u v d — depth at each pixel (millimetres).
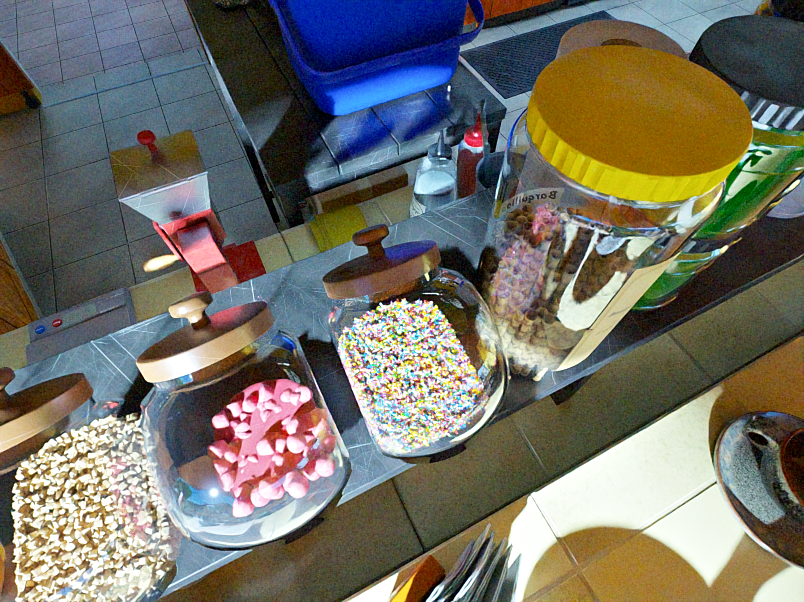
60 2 3206
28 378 501
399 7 763
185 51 2844
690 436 490
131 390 492
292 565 583
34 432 298
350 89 852
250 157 1734
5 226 2079
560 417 683
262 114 919
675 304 544
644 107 275
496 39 2883
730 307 783
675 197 257
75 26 3025
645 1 3133
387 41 805
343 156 849
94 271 1937
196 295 346
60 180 2237
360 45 788
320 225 868
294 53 768
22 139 2407
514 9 2858
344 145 866
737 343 746
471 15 2752
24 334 766
